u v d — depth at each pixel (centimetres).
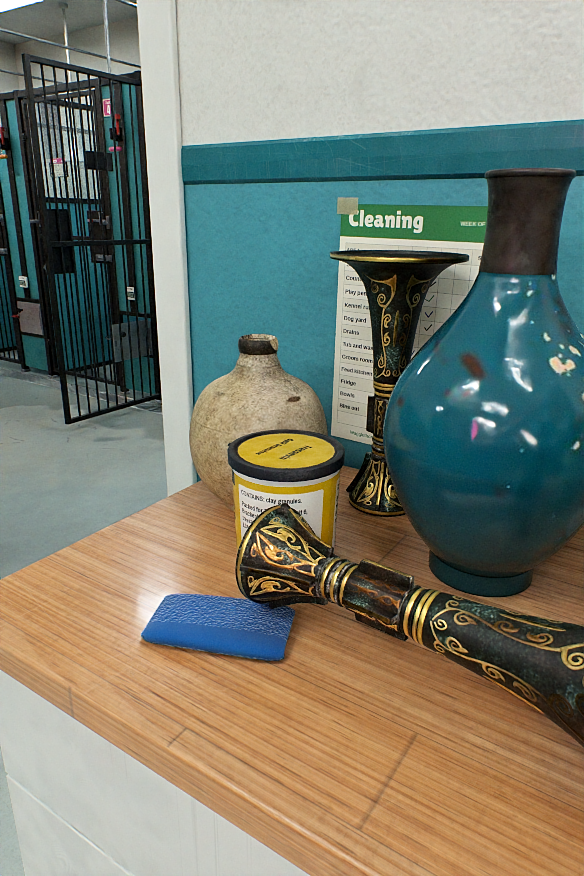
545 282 46.8
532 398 44.3
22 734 55.0
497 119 62.1
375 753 38.0
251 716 40.7
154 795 45.0
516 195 45.2
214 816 41.4
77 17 515.0
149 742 39.2
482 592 53.8
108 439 327.8
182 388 95.1
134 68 527.4
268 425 61.3
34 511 247.3
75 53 559.4
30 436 330.7
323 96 71.5
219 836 41.7
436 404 47.1
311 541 46.2
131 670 44.7
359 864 31.5
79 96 302.6
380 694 42.7
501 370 45.2
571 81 57.8
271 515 47.2
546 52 58.3
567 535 49.1
